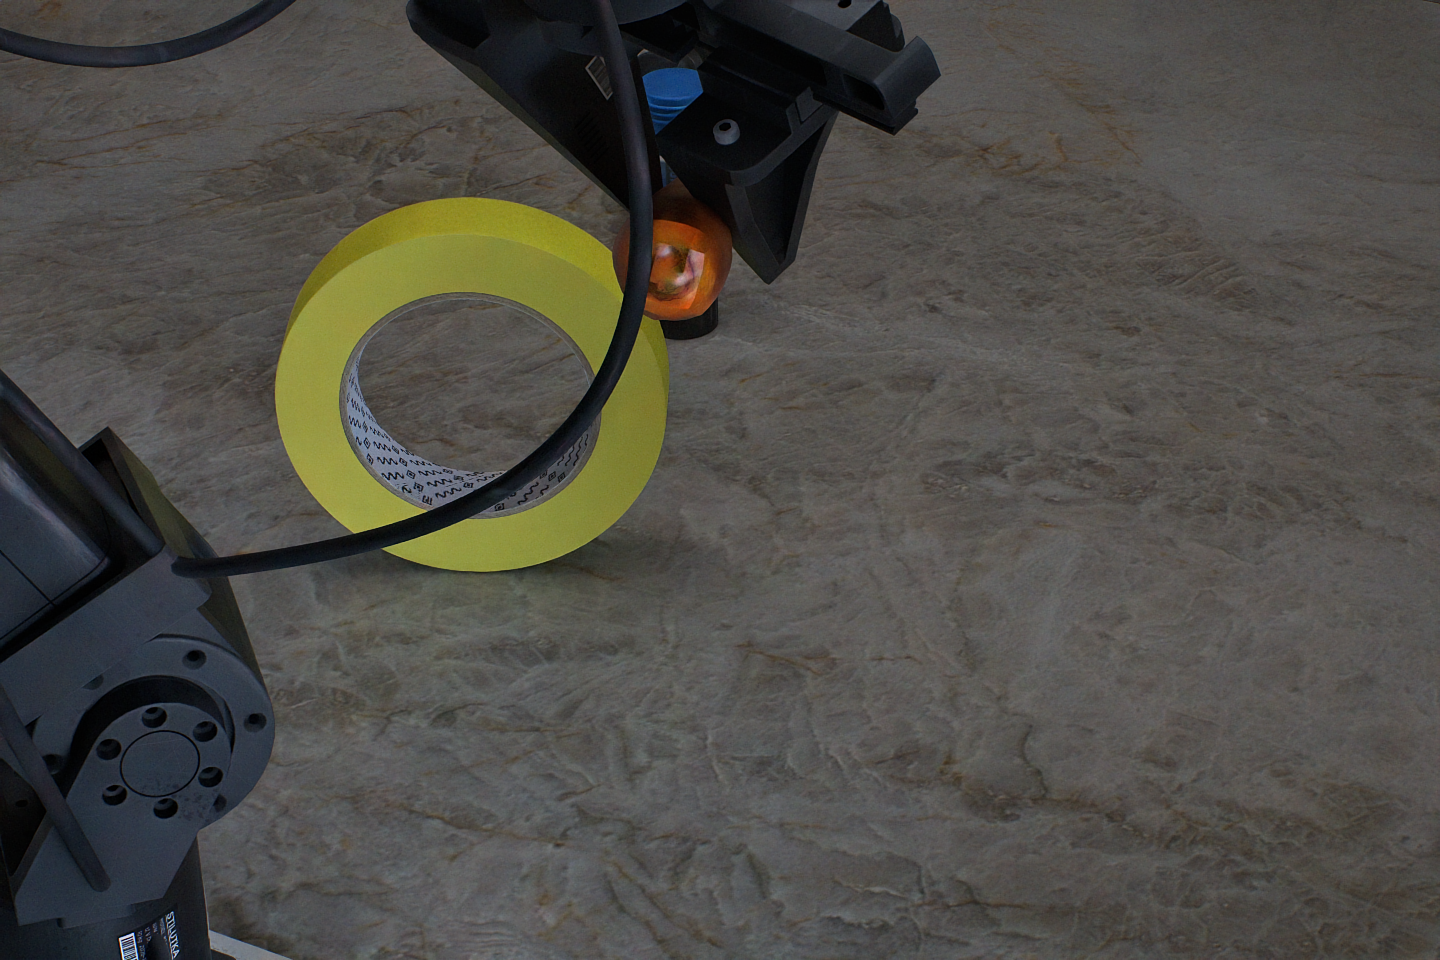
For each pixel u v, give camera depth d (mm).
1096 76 1480
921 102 1463
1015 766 1081
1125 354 1287
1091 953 1006
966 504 1205
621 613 1155
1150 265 1343
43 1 1566
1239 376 1272
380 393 1275
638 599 1161
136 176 1422
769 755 1088
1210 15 1527
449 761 1089
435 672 1129
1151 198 1388
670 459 1234
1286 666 1122
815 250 1358
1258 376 1272
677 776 1080
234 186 1413
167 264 1360
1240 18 1524
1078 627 1142
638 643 1140
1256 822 1055
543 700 1115
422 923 1024
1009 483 1216
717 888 1035
